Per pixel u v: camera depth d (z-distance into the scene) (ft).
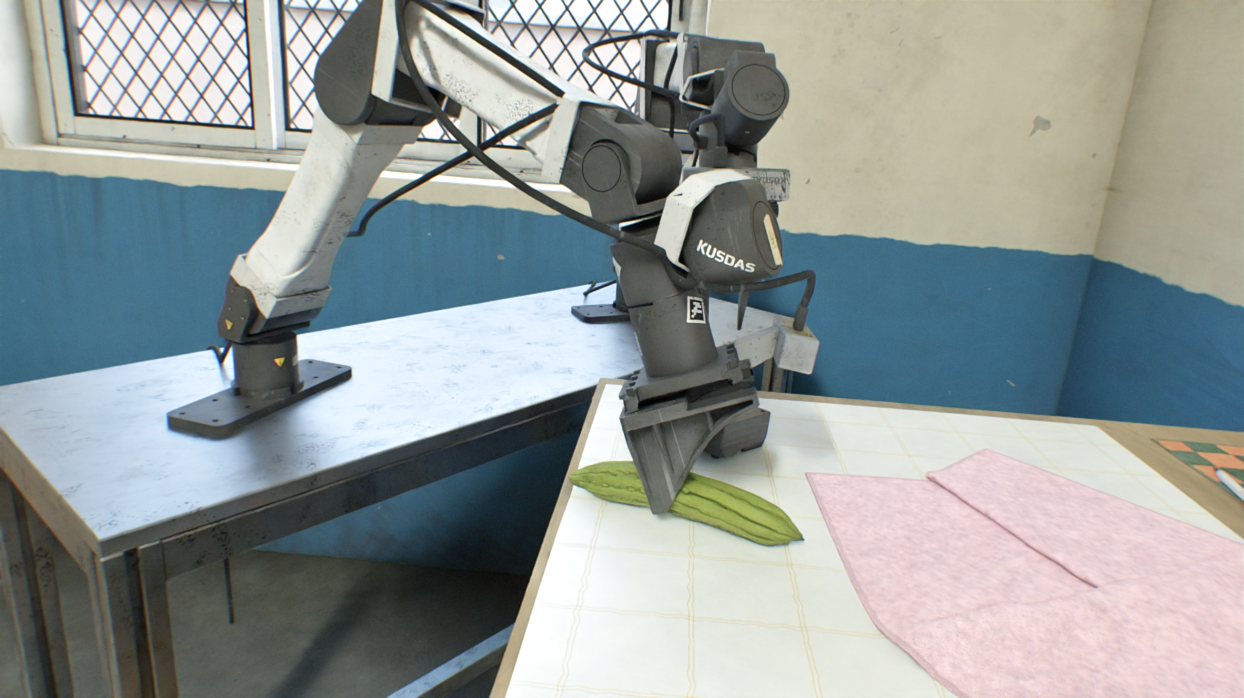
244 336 2.544
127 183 5.593
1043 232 5.359
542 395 2.957
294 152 5.855
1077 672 1.527
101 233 5.705
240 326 2.522
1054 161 5.228
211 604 5.694
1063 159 5.222
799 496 2.175
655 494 1.924
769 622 1.621
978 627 1.567
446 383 3.006
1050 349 5.581
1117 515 2.186
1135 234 4.887
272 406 2.613
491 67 1.926
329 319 5.798
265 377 2.631
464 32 1.822
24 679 2.860
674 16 5.523
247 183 5.549
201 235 5.671
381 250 5.633
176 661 5.116
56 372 6.030
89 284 5.819
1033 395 5.681
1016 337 5.570
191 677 4.989
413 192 5.506
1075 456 2.594
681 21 5.530
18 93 5.638
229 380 2.874
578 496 2.083
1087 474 2.461
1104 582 1.793
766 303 5.595
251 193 5.567
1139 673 1.538
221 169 5.531
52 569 2.808
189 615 5.561
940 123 5.199
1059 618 1.643
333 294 5.743
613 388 2.902
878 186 5.331
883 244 5.437
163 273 5.765
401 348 3.376
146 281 5.789
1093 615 1.665
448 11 2.037
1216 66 4.259
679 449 1.894
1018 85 5.109
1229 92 4.138
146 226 5.673
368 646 5.385
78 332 5.929
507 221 5.528
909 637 1.562
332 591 5.943
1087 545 2.010
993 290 5.486
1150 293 4.682
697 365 1.869
